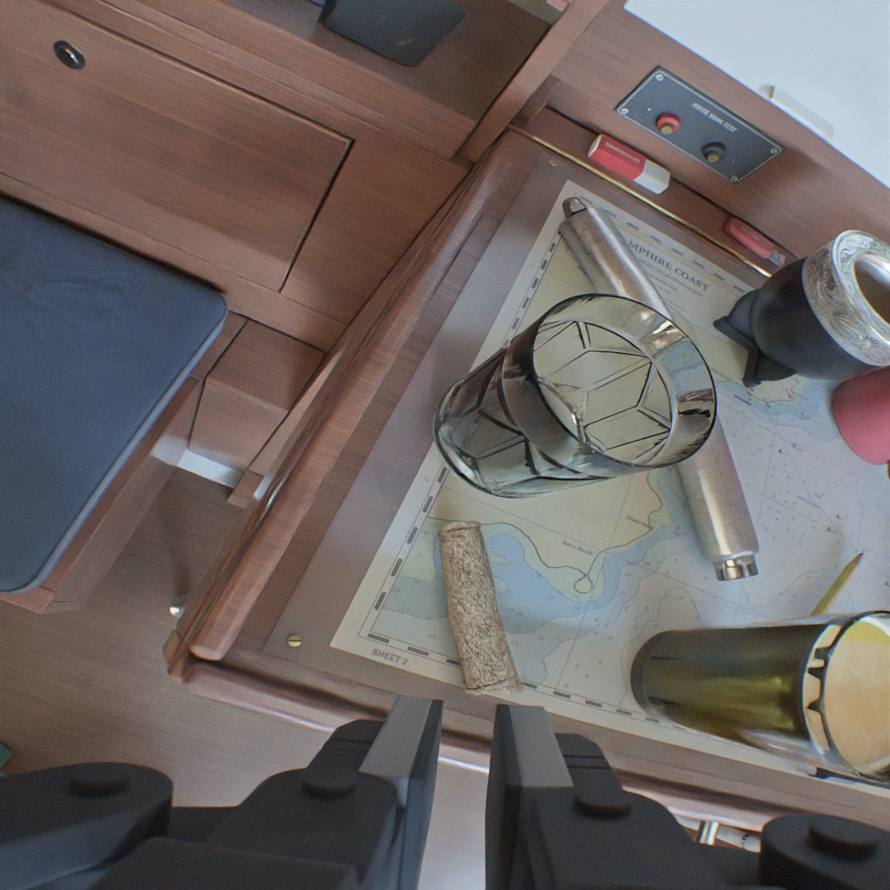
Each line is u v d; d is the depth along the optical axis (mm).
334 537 283
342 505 289
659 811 52
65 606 689
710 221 464
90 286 612
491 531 311
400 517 297
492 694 261
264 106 421
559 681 299
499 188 390
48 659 883
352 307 647
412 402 318
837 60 304
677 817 1137
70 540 583
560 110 437
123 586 959
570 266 389
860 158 352
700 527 341
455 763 243
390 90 381
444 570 283
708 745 318
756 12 295
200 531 1031
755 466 395
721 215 473
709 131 411
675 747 311
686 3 302
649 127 425
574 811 52
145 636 947
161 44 389
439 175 442
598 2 302
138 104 449
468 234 332
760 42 309
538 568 314
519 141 413
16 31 408
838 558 400
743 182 445
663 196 452
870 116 326
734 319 405
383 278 584
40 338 575
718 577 338
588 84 409
